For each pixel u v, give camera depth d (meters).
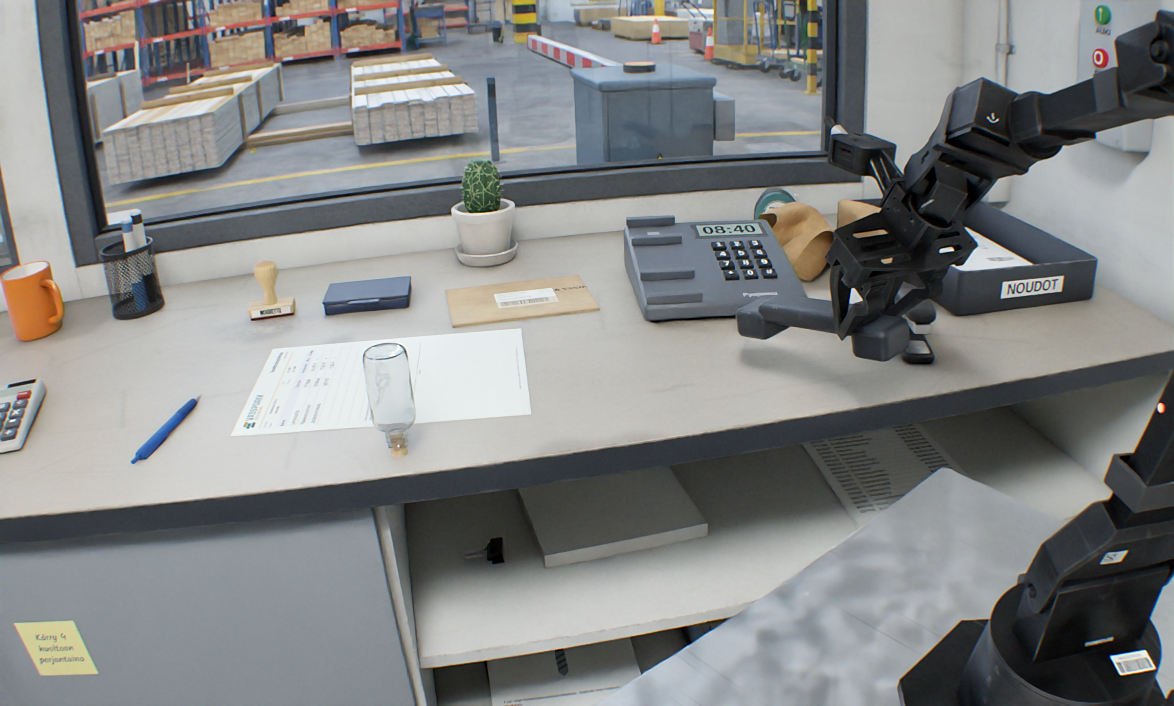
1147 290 1.020
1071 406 1.181
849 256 0.645
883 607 0.626
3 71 1.041
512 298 1.100
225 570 0.762
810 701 0.546
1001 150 0.518
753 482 1.194
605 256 1.249
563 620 0.955
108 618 0.757
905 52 1.338
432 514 1.153
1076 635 0.440
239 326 1.067
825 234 1.108
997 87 0.498
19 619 0.736
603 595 0.992
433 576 1.032
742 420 0.803
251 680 0.822
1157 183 0.968
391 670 0.851
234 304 1.143
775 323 0.807
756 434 0.800
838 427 0.819
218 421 0.835
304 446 0.786
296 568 0.777
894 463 1.208
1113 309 1.018
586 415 0.824
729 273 1.049
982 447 1.237
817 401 0.830
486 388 0.881
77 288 1.207
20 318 1.042
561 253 1.269
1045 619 0.435
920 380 0.859
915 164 0.635
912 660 0.570
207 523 0.718
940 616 0.609
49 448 0.787
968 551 0.677
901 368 0.887
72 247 1.185
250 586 0.775
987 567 0.655
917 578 0.653
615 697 0.562
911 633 0.596
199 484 0.727
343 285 1.129
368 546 0.783
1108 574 0.428
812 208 1.225
